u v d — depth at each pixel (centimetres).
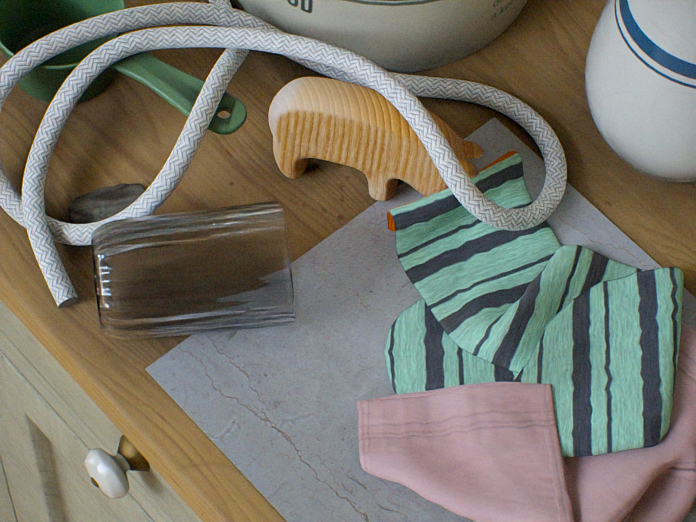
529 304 102.0
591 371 101.6
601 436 98.8
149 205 102.9
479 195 102.3
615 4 102.2
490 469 98.0
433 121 102.0
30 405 126.2
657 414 98.7
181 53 112.4
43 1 111.4
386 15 107.5
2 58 111.7
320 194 107.7
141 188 106.9
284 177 108.2
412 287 104.7
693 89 99.7
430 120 101.9
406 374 101.6
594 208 107.9
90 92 109.7
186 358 101.8
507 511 96.3
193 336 102.5
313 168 108.6
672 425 99.5
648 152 104.4
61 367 113.5
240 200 107.3
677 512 97.3
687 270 106.1
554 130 110.7
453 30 110.1
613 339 102.7
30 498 145.3
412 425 99.7
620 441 98.5
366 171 105.4
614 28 102.0
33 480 140.3
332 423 100.2
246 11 113.7
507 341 101.6
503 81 112.3
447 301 103.8
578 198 108.2
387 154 104.1
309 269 105.0
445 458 98.4
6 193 105.1
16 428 134.1
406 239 104.9
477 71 112.6
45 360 115.6
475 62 113.0
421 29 109.0
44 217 103.8
